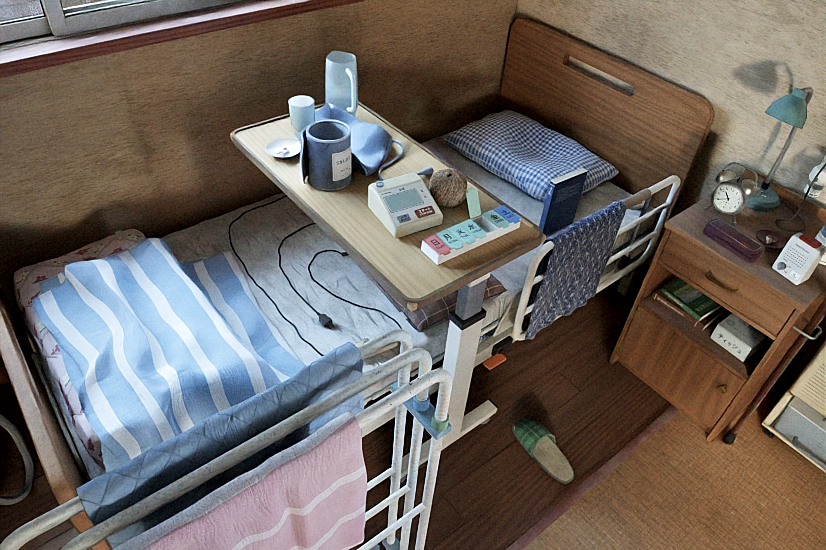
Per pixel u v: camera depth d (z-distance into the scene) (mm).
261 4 1754
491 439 1851
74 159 1640
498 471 1771
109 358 1304
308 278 1758
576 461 1811
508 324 1828
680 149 2005
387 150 1577
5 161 1527
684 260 1704
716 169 2004
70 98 1544
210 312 1432
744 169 1878
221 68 1765
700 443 1884
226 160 1955
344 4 1883
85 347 1341
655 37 1992
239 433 763
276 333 1583
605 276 2063
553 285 1662
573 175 1870
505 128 2251
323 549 896
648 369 1974
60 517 660
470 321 1380
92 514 667
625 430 1903
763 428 1938
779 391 2056
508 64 2463
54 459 1066
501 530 1639
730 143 1931
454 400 1584
